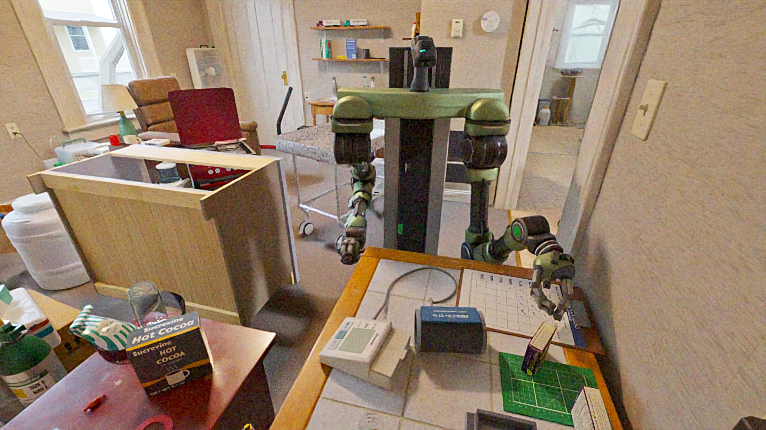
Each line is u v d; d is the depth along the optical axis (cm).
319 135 260.4
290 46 417.0
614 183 79.8
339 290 203.2
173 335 66.9
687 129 55.9
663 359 55.3
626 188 73.8
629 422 62.8
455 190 307.7
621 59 76.8
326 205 311.3
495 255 104.9
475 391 63.2
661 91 63.9
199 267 155.9
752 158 42.8
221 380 73.6
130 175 195.5
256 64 443.9
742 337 41.3
